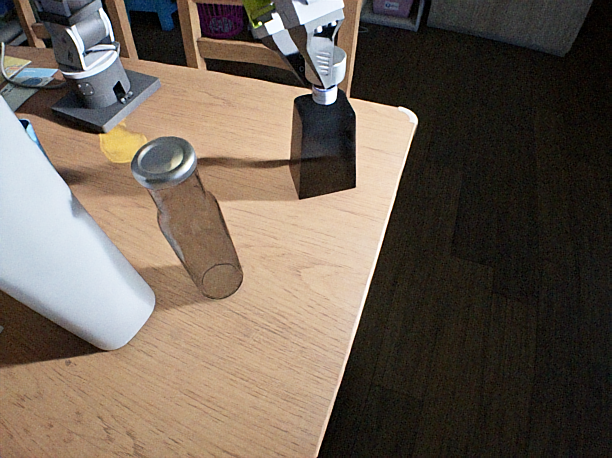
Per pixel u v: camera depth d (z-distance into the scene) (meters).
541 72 1.829
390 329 1.065
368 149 0.512
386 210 0.449
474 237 1.240
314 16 0.264
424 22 2.143
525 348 1.014
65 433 0.309
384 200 0.458
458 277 1.156
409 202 1.336
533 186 1.367
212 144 0.526
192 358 0.351
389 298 1.121
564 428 0.879
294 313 0.375
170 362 0.349
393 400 0.952
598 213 1.284
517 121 1.591
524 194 1.345
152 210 0.459
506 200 1.330
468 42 2.001
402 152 0.506
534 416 0.905
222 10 2.302
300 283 0.395
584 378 0.951
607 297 1.089
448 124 1.582
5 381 0.336
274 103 0.578
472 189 1.364
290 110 0.566
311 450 0.303
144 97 0.591
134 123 0.561
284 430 0.313
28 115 0.592
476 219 1.284
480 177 1.398
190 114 0.568
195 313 0.378
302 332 0.364
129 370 0.345
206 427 0.315
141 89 0.588
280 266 0.408
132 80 0.606
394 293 1.131
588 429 0.870
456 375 0.982
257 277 0.400
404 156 0.502
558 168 1.420
